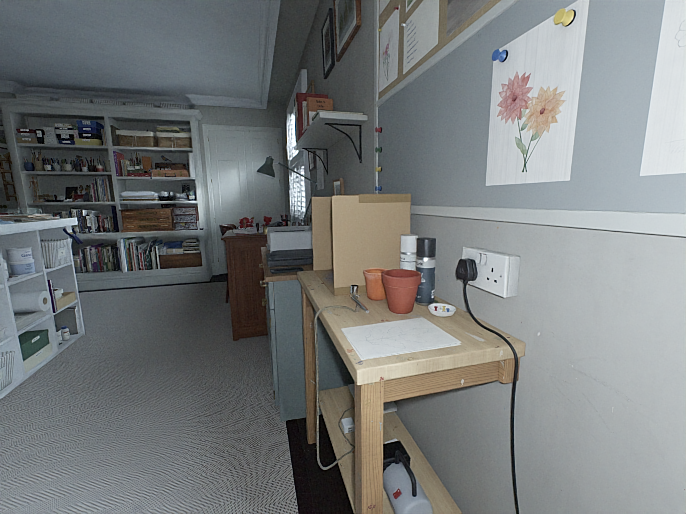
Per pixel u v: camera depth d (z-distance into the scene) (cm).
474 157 74.5
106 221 396.1
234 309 238.6
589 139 49.0
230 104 430.1
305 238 190.7
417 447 109.1
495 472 76.4
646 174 42.2
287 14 236.6
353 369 57.2
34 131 365.2
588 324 52.5
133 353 225.2
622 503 49.2
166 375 196.1
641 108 42.4
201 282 420.8
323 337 152.9
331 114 139.7
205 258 423.6
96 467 129.1
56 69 330.4
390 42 113.9
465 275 73.3
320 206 127.9
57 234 241.7
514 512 71.2
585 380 53.6
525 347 65.1
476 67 72.1
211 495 116.0
